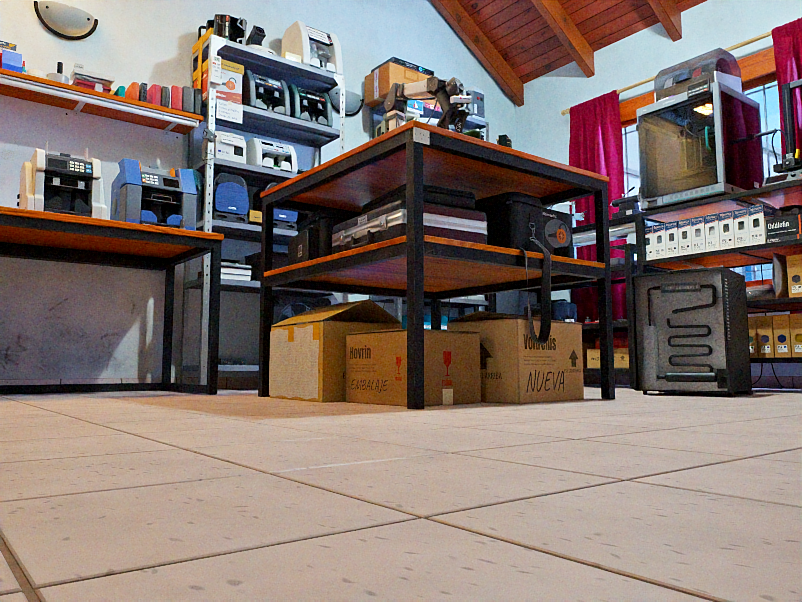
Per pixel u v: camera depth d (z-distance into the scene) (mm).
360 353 2328
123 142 3647
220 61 3676
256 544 475
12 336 3256
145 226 2949
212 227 3742
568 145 5242
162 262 3667
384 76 4502
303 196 2934
